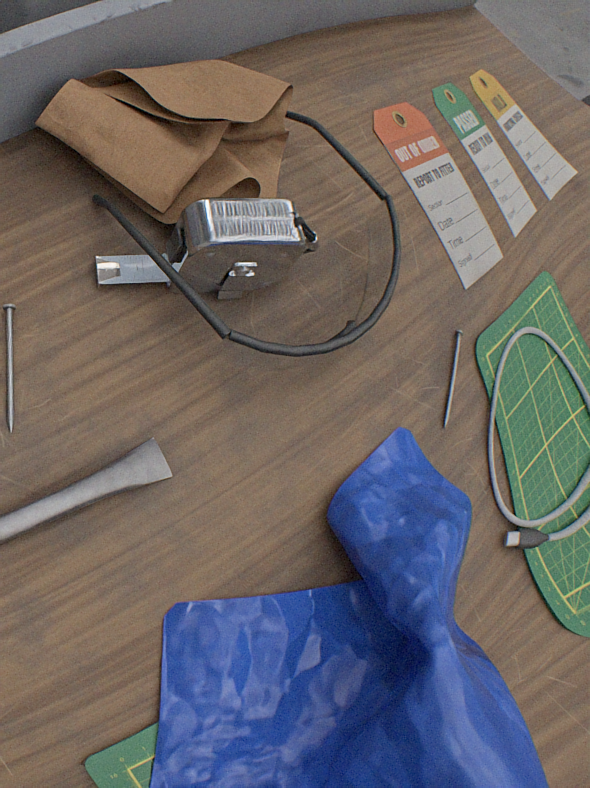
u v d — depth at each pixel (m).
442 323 0.367
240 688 0.297
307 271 0.379
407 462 0.334
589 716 0.276
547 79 0.461
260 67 0.430
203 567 0.327
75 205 0.393
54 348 0.365
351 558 0.302
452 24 0.480
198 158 0.367
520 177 0.413
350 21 0.451
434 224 0.389
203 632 0.313
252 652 0.305
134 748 0.292
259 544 0.329
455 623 0.295
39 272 0.379
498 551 0.313
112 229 0.388
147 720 0.300
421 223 0.391
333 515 0.320
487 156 0.415
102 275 0.371
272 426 0.350
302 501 0.336
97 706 0.304
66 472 0.344
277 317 0.370
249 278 0.350
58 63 0.360
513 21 1.683
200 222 0.323
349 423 0.349
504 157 0.417
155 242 0.385
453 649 0.211
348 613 0.308
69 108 0.364
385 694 0.262
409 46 0.453
